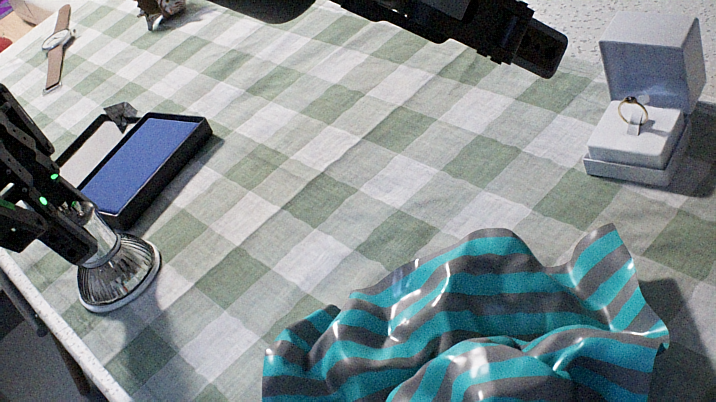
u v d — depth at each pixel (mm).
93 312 551
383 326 419
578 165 497
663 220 442
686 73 457
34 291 596
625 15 487
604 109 527
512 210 489
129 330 525
